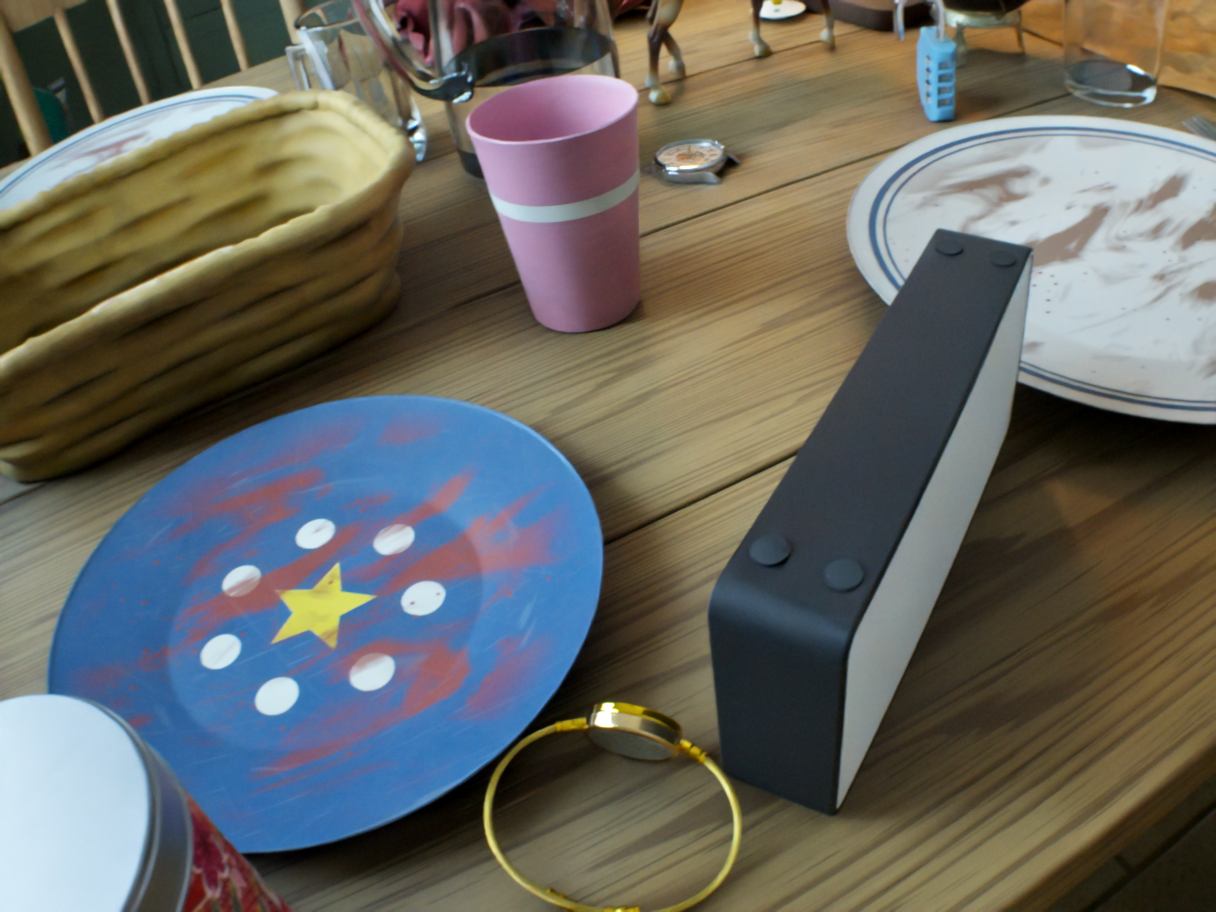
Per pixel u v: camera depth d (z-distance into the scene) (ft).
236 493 1.245
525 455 1.201
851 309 1.437
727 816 0.885
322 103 1.713
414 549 1.156
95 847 0.517
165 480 1.249
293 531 1.205
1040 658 0.958
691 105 2.062
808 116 1.956
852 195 1.689
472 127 1.320
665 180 1.810
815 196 1.700
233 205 1.785
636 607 1.083
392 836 0.909
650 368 1.391
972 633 0.994
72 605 1.101
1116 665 0.935
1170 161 1.582
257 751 0.967
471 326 1.530
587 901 0.840
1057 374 1.181
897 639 0.871
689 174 1.771
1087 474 1.134
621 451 1.272
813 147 1.846
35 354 1.186
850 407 0.863
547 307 1.454
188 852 0.556
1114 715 0.894
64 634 1.068
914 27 2.314
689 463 1.239
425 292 1.625
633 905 0.813
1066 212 1.525
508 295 1.582
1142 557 1.030
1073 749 0.876
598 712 0.882
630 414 1.323
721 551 1.126
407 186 1.946
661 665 1.022
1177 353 1.232
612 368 1.403
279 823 0.867
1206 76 1.968
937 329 0.930
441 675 1.016
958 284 0.981
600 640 1.056
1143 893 3.006
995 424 1.079
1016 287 0.973
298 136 1.777
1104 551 1.045
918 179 1.592
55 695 0.606
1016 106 1.911
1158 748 0.858
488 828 0.863
